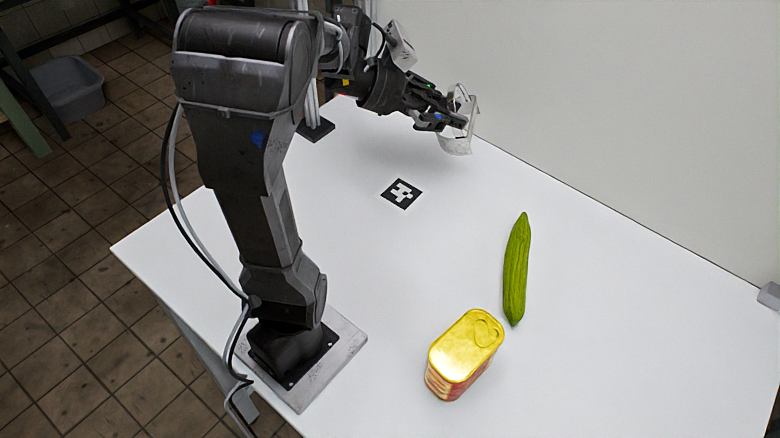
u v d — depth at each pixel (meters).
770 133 0.607
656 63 0.644
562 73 0.742
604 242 0.790
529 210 0.826
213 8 0.356
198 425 1.421
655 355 0.670
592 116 0.753
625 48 0.658
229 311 0.685
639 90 0.681
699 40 0.596
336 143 0.909
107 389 1.477
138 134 2.178
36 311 1.626
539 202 0.839
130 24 2.576
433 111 0.723
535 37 0.734
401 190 0.842
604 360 0.663
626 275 0.751
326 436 0.587
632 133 0.727
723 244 0.742
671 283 0.746
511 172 0.881
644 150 0.731
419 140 0.924
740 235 0.715
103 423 1.413
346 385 0.626
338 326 0.660
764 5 0.534
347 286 0.718
